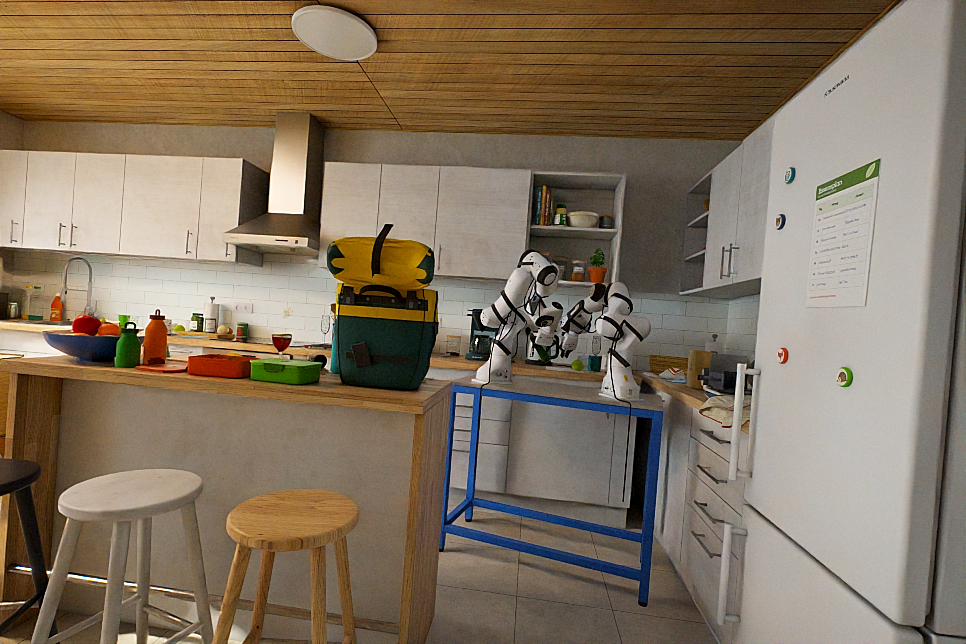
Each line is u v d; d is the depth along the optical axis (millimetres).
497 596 1983
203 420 1616
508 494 2842
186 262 3646
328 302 3509
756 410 1358
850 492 946
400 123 3326
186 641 1583
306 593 1572
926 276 807
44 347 3147
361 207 3142
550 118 3064
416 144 3437
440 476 1716
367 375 1489
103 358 1622
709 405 1772
